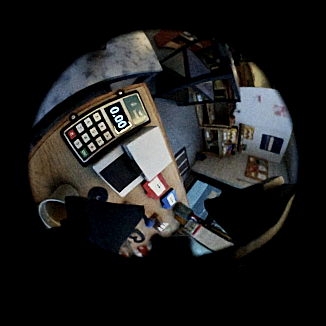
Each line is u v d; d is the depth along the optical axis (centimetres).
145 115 19.3
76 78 9.0
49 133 8.0
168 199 36.5
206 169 198.5
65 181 12.5
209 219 126.1
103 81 14.7
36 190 6.4
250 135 138.6
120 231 5.3
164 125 135.3
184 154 188.4
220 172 175.4
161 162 21.1
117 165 16.6
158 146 19.3
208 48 73.7
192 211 42.6
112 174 16.3
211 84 82.8
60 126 9.6
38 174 7.1
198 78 49.6
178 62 107.4
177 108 142.2
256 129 122.5
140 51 14.9
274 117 72.9
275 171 99.2
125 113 16.2
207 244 84.1
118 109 14.9
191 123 178.8
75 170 14.0
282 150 83.8
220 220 5.8
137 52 14.6
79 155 12.5
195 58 51.9
